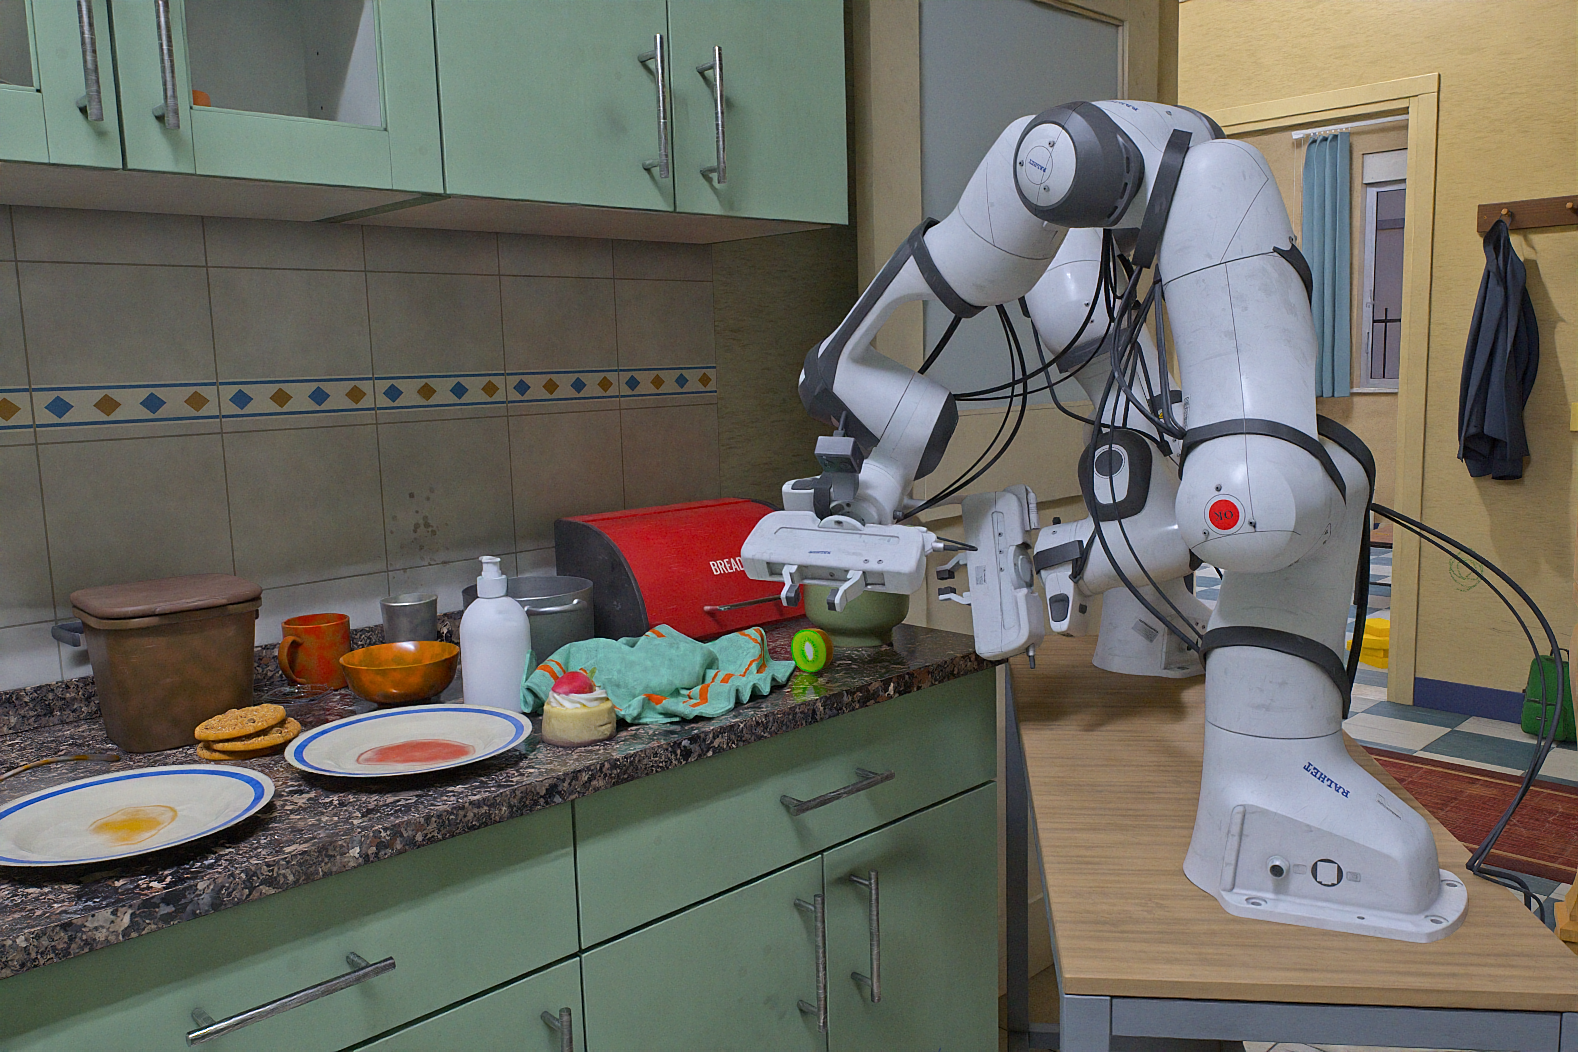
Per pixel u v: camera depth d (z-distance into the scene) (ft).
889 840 5.233
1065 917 3.360
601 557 5.716
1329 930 3.244
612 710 4.337
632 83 5.061
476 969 3.878
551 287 6.048
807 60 5.727
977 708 5.592
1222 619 3.489
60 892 3.161
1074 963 3.107
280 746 4.304
